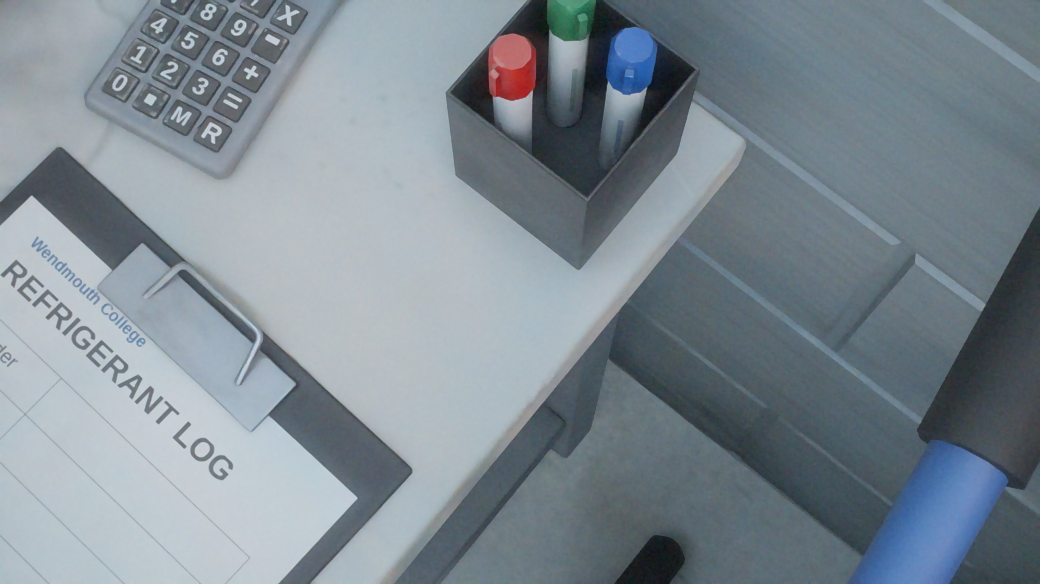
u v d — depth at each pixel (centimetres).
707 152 73.0
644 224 72.1
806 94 74.0
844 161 77.2
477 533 125.0
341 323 70.9
